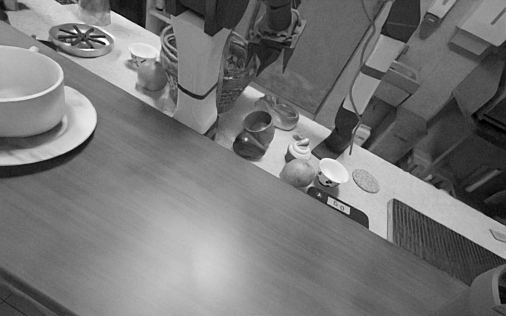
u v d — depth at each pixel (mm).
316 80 2578
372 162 861
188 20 312
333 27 2261
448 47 1955
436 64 2044
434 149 2418
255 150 653
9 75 283
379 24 2039
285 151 750
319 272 288
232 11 290
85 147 298
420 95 2209
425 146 2434
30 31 739
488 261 675
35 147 266
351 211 646
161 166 315
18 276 201
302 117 909
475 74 1906
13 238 217
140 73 679
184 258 251
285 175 628
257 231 298
